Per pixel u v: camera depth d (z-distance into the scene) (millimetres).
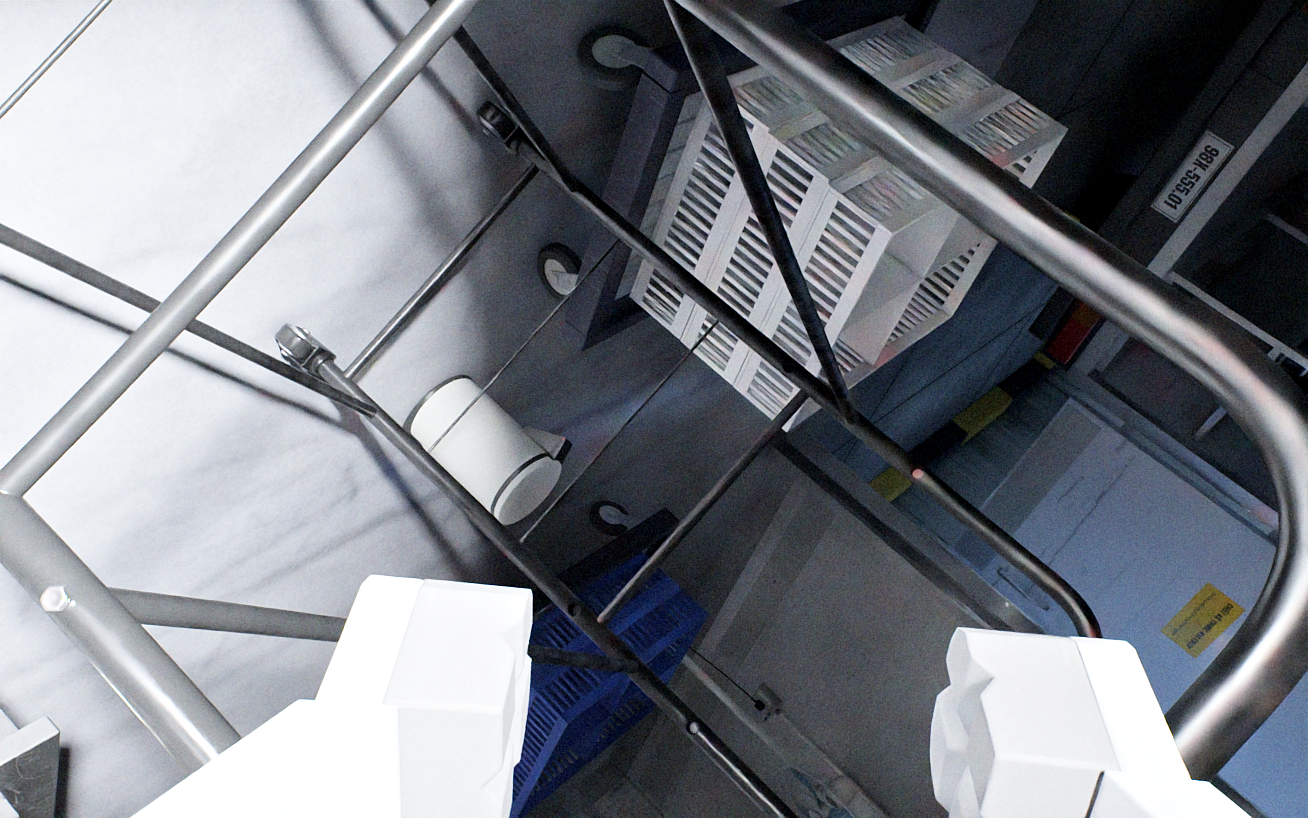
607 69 2124
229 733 682
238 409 2135
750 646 5506
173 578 2336
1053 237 631
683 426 3915
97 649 697
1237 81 4561
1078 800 104
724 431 4274
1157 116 6083
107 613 706
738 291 2480
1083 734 104
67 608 706
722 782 5992
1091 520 5418
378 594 111
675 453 4033
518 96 2138
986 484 7400
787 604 5275
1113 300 622
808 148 2127
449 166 2121
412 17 1830
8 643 2116
